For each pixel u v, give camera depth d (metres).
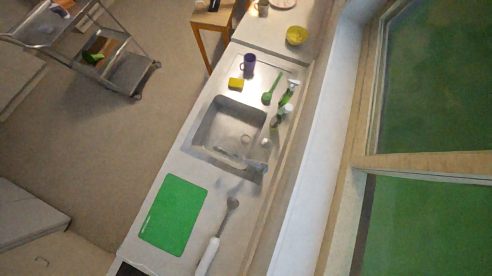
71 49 1.837
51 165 1.425
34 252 0.950
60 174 1.403
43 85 1.681
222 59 0.768
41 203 1.260
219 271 0.514
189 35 1.922
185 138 0.646
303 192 0.373
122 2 2.094
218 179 0.604
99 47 1.232
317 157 0.399
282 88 0.730
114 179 1.404
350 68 0.484
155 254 0.524
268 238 0.432
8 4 1.490
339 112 0.437
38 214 1.148
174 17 2.014
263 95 0.676
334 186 0.378
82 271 0.961
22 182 1.372
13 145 1.472
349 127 0.414
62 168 1.420
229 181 0.603
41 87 1.673
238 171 0.613
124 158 1.463
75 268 0.972
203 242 0.539
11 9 1.519
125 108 1.614
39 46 0.767
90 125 1.552
